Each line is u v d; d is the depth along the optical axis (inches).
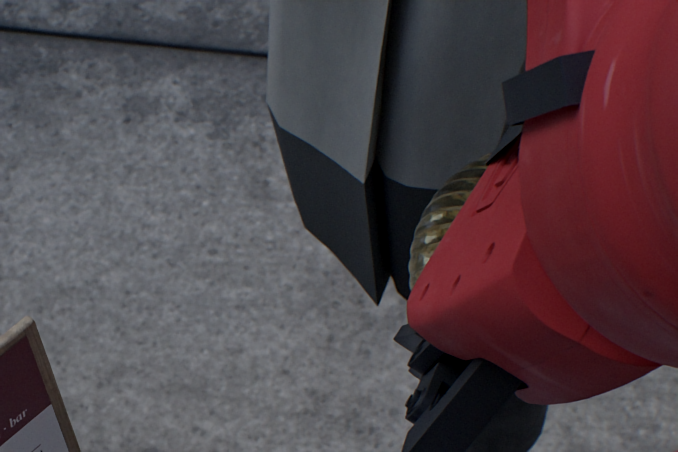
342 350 83.68
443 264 18.76
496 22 32.08
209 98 94.69
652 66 11.69
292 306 85.65
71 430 22.36
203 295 86.86
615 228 13.08
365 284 39.74
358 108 35.04
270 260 87.53
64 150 94.01
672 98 11.25
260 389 83.05
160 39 97.91
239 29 97.45
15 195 92.62
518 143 18.85
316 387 82.65
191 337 85.45
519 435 49.95
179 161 92.32
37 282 88.91
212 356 84.59
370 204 37.09
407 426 80.64
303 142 37.21
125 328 86.36
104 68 97.21
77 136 94.47
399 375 82.36
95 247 89.70
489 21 32.09
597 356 16.19
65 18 100.04
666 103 11.36
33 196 92.39
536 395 18.53
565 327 16.13
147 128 94.06
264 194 90.12
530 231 15.06
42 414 21.79
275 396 82.69
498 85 33.24
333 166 36.88
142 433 82.57
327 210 38.74
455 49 32.75
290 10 34.80
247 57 96.08
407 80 33.87
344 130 35.82
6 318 87.83
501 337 17.06
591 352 16.17
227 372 83.91
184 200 90.68
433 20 32.44
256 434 81.60
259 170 91.13
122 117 94.81
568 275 14.61
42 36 99.45
